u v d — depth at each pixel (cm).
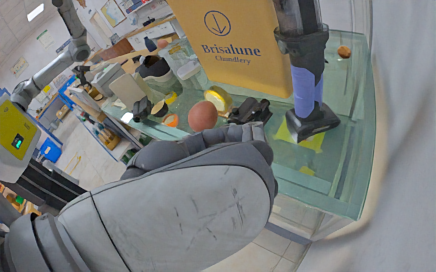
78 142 303.9
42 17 320.9
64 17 43.4
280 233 73.5
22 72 361.7
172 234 5.8
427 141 7.7
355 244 18.9
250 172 7.7
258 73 34.4
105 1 316.2
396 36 15.7
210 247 6.7
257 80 36.3
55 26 399.5
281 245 87.2
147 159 7.9
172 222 5.9
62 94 471.2
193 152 13.8
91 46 530.5
